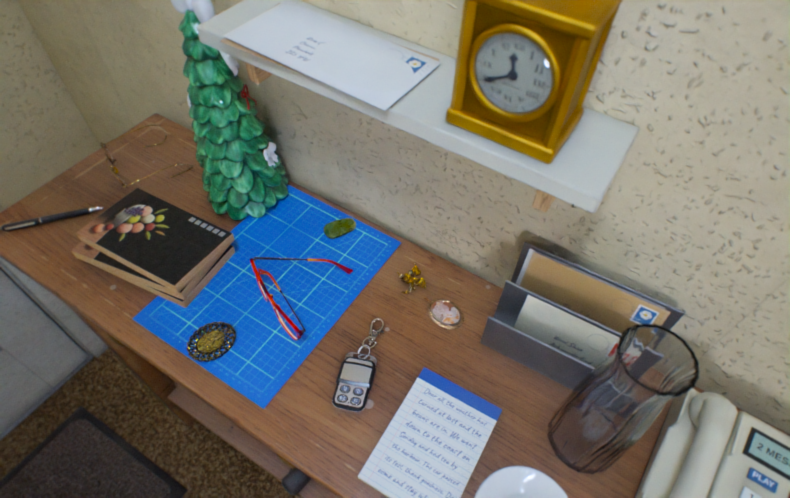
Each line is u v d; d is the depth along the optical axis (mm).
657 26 392
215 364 619
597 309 601
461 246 712
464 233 689
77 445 1318
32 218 746
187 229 683
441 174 634
